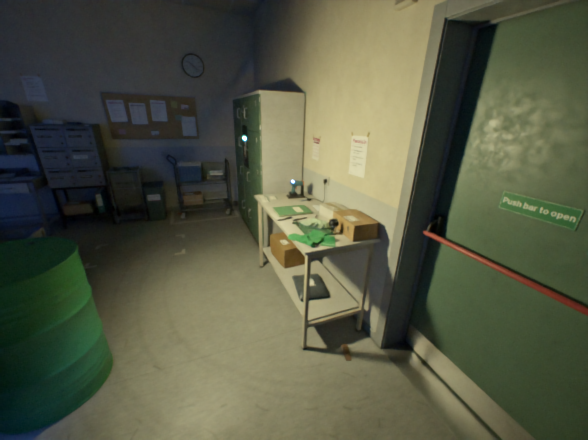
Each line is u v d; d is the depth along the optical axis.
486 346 1.444
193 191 4.664
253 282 2.723
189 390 1.645
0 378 1.263
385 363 1.869
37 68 3.381
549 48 1.058
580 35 0.974
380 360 1.891
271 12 3.302
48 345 1.341
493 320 1.392
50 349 1.352
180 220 4.222
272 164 2.780
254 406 1.566
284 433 1.438
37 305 1.265
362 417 1.527
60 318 1.367
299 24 2.627
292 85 2.964
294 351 1.941
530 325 1.235
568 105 1.026
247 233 3.839
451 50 1.287
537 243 1.172
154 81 3.897
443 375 1.737
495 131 1.277
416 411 1.568
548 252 1.139
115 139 3.945
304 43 2.576
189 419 1.489
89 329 1.549
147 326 2.123
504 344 1.355
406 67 1.473
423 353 1.878
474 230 1.430
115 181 3.831
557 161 1.076
